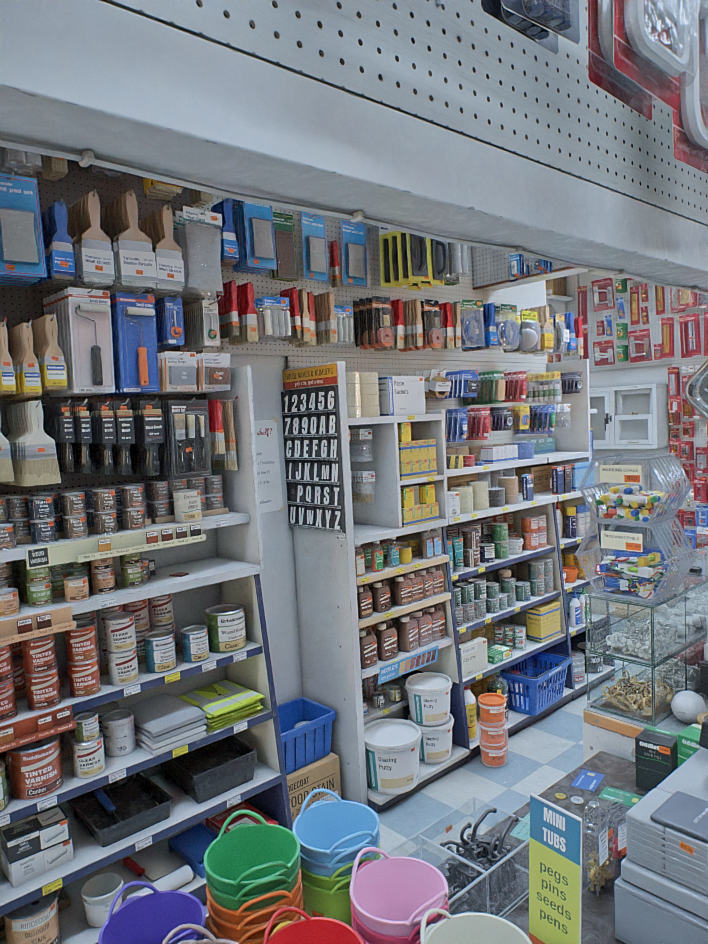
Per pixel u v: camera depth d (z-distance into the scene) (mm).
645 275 1225
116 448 2451
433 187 734
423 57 717
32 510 2215
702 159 1011
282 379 3173
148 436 2455
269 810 2838
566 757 3449
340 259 3359
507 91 815
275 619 3190
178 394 2804
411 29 704
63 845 2234
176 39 532
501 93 808
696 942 1037
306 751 3003
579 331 4327
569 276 5966
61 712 2207
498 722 3362
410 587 3243
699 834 1042
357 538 2988
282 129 601
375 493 3274
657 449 5564
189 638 2573
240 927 877
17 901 2085
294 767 2965
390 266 3325
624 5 735
